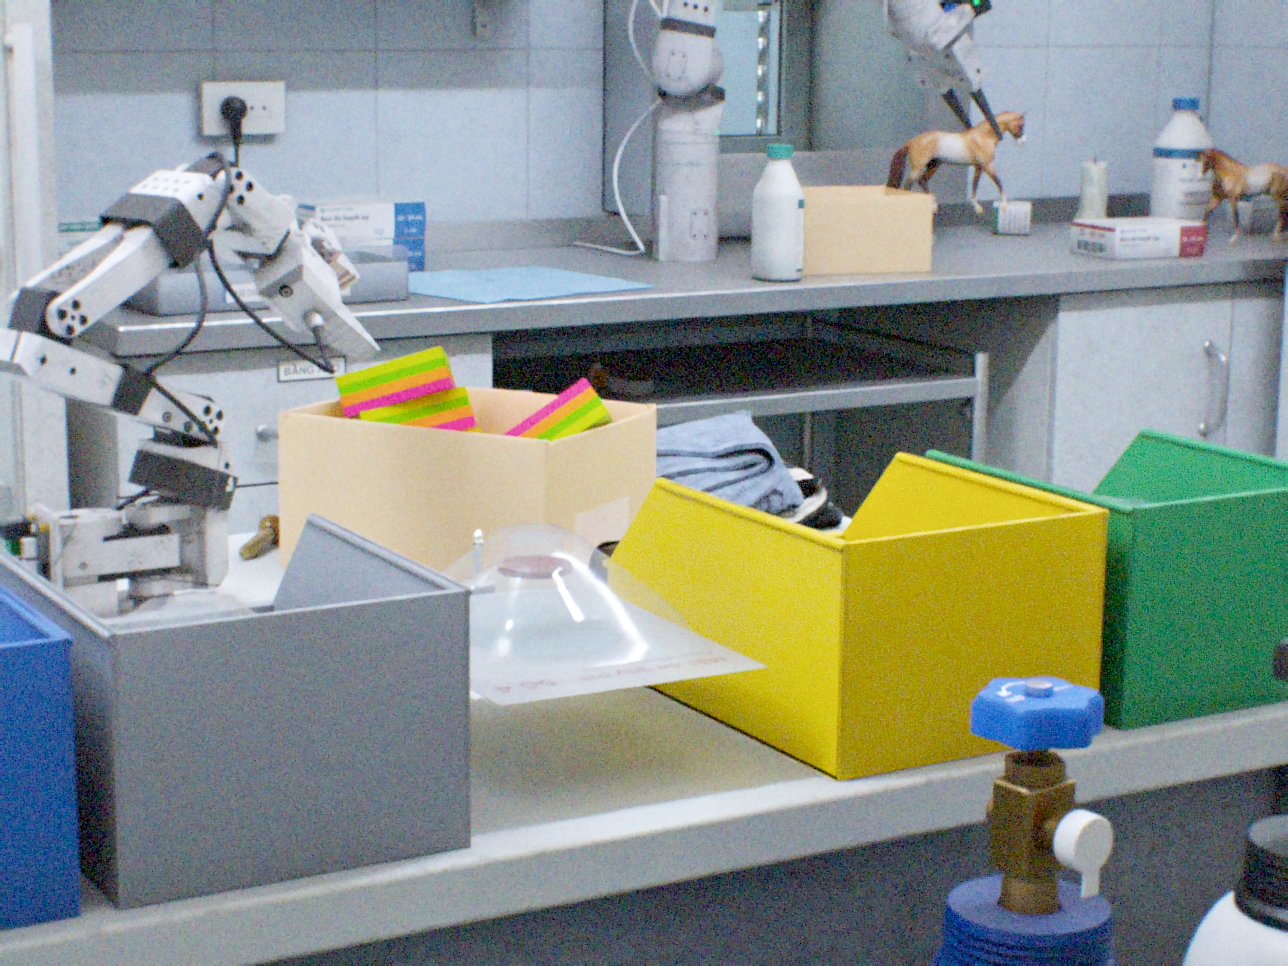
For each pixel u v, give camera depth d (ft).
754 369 11.941
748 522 4.268
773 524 4.186
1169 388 12.215
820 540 4.066
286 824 3.610
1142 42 14.133
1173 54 14.263
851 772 4.109
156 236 4.574
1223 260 12.116
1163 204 13.125
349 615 3.600
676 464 5.888
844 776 4.103
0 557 3.870
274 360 9.837
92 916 3.482
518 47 12.187
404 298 10.253
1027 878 3.717
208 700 3.512
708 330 13.033
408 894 3.676
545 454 5.185
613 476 5.454
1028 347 12.003
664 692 4.579
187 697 3.495
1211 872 4.626
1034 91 13.814
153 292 9.705
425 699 3.689
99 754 3.517
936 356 12.669
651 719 4.442
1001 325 12.173
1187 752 4.421
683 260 11.808
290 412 5.531
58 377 4.448
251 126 11.489
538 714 4.466
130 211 4.612
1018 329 12.059
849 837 4.073
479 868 3.730
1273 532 4.496
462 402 5.511
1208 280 12.083
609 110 12.435
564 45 12.311
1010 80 13.718
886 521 4.855
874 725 4.116
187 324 9.529
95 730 3.523
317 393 9.955
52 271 4.574
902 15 11.835
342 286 5.190
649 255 12.073
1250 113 14.160
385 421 5.462
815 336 13.044
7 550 4.651
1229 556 4.452
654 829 3.879
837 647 4.063
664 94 11.912
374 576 3.981
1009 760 3.736
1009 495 4.509
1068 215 14.026
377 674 3.641
